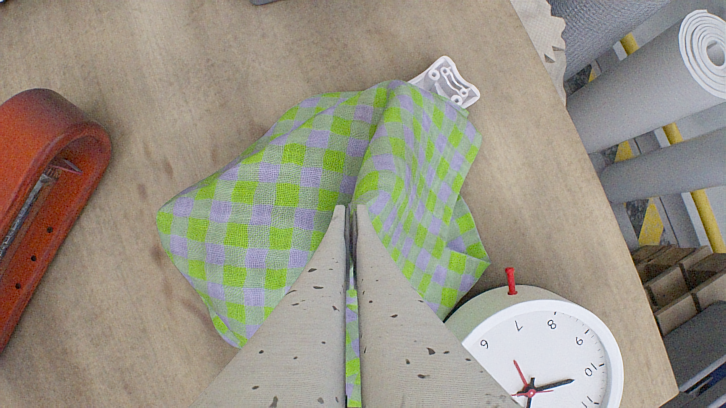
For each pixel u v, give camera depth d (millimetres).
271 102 259
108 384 236
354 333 235
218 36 261
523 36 272
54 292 240
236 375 61
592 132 1021
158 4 262
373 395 60
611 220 263
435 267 228
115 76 255
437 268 230
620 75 857
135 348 240
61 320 238
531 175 263
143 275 244
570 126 267
